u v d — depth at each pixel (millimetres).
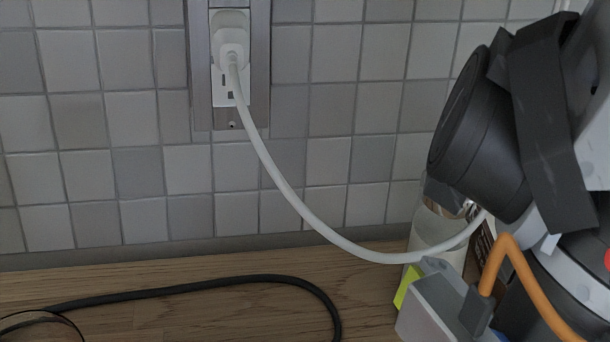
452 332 263
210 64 491
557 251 276
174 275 603
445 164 269
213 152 583
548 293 276
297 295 596
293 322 573
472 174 268
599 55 253
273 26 529
